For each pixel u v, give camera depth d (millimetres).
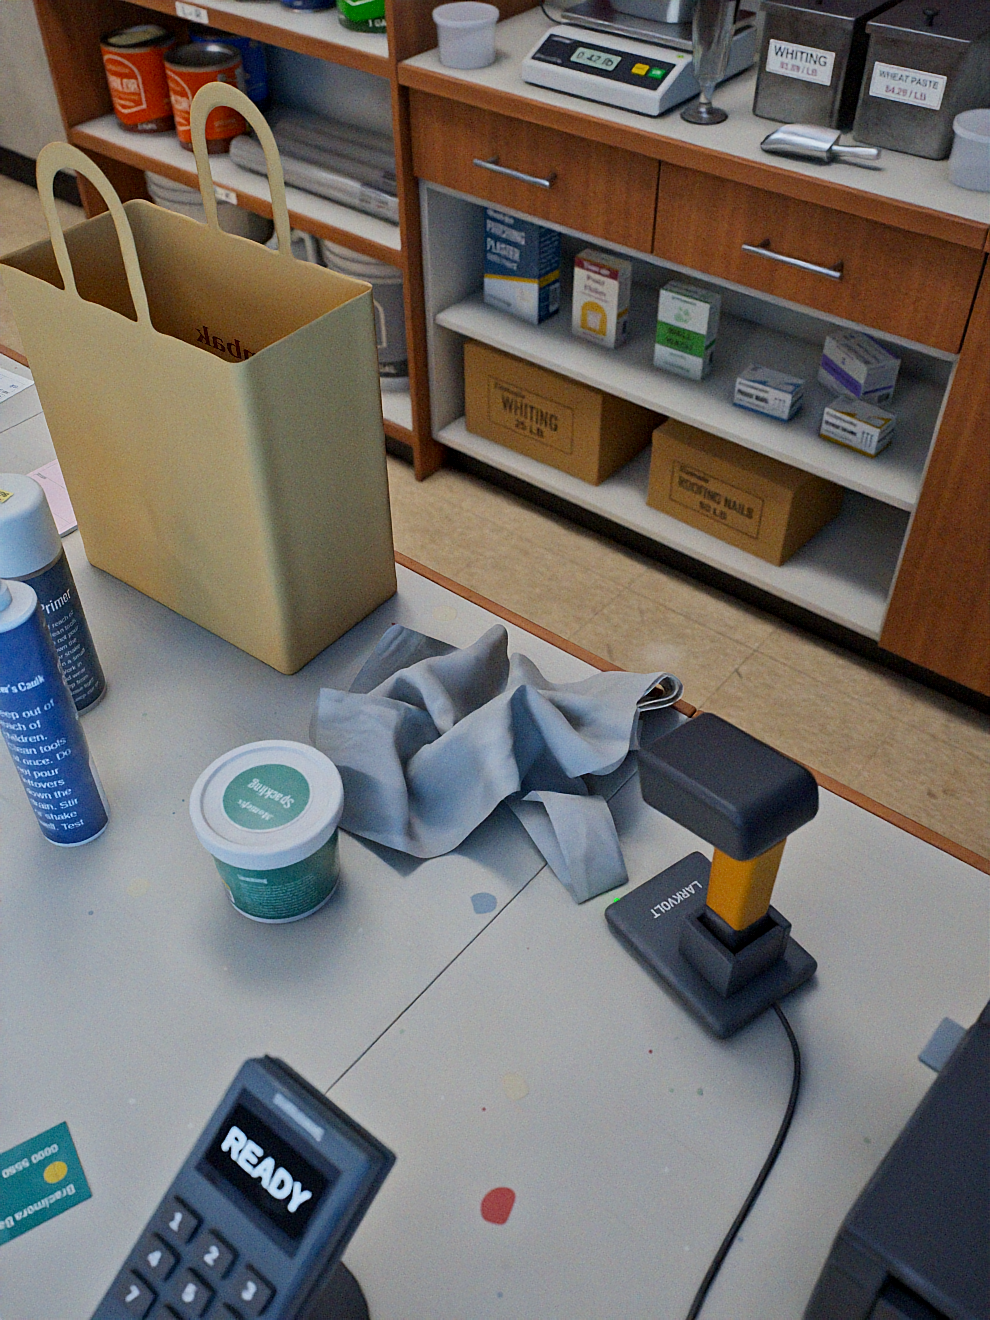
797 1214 718
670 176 2011
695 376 2381
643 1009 814
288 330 1013
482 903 876
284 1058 791
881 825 925
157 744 990
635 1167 738
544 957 843
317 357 904
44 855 910
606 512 2560
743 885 744
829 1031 802
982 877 890
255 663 1057
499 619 1097
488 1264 699
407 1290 689
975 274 1781
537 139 2139
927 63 1806
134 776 965
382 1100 769
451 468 2877
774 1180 732
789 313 2489
